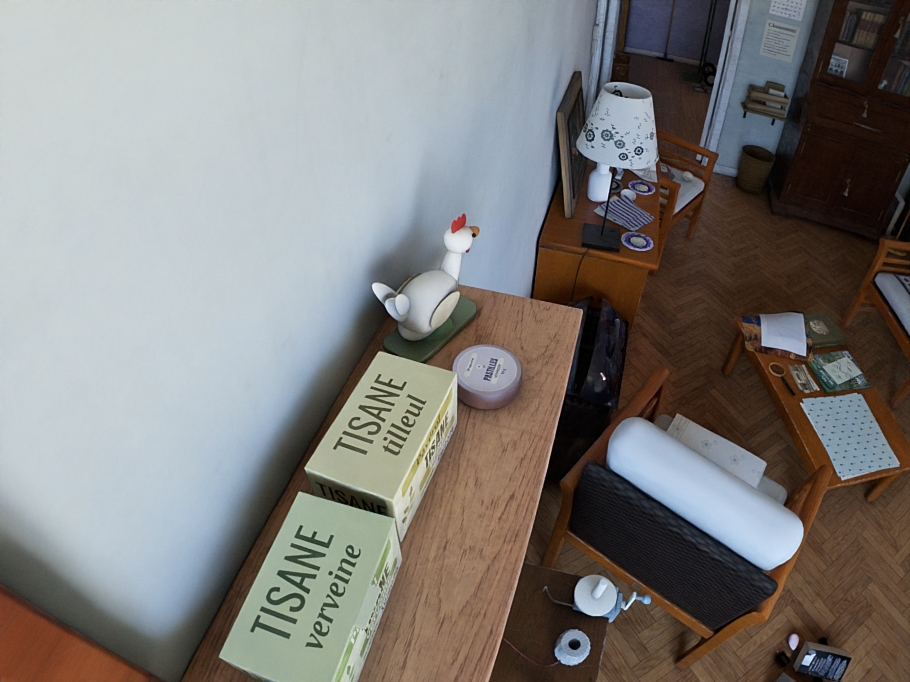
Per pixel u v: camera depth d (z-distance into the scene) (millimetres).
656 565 1335
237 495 406
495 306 655
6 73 162
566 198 2051
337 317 520
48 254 206
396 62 509
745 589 1082
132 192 247
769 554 1002
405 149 589
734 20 3218
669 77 5690
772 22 3088
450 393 477
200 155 289
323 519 382
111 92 215
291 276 421
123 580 286
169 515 326
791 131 3354
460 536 451
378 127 509
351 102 445
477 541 447
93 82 203
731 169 3940
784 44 3157
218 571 394
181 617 350
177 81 254
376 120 501
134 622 299
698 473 1106
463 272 986
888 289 2344
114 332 256
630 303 2086
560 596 1114
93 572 260
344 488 410
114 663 248
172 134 263
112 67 211
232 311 356
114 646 280
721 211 3584
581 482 1328
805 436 1861
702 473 1104
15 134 174
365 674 368
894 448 1792
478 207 989
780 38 3140
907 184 3421
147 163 251
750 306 2872
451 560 435
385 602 404
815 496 1377
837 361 2116
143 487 297
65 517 238
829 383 2028
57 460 230
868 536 1858
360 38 429
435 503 473
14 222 184
